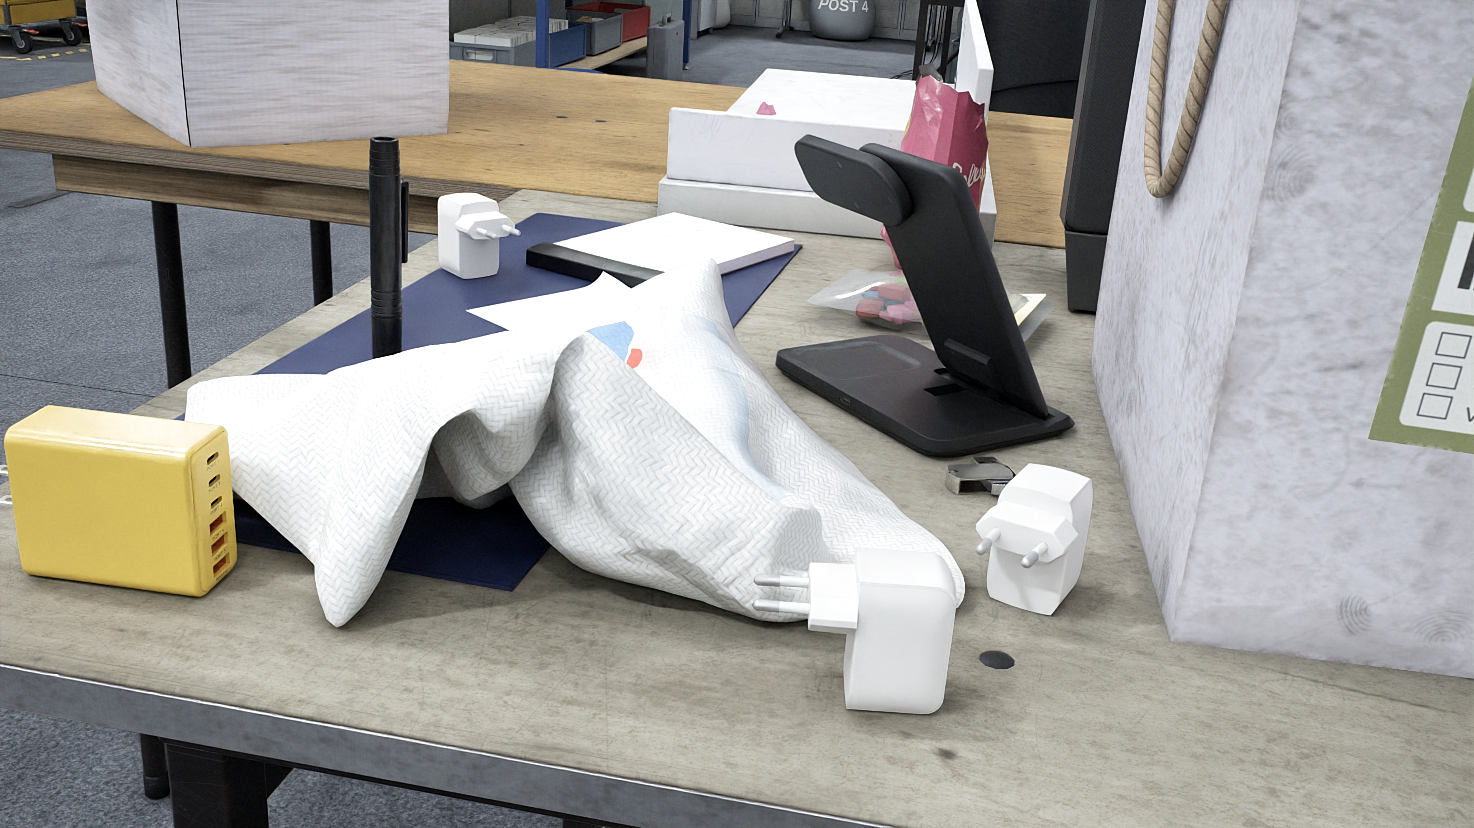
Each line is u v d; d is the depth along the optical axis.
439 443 0.529
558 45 5.967
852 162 0.678
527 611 0.523
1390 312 0.477
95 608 0.505
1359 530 0.507
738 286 0.939
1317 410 0.493
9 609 0.500
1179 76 0.635
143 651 0.480
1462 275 0.469
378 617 0.512
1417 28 0.444
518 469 0.513
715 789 0.430
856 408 0.723
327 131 1.308
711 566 0.505
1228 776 0.453
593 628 0.514
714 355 0.615
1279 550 0.514
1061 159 1.468
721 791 0.430
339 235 3.906
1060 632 0.534
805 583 0.479
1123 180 0.777
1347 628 0.521
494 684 0.475
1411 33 0.445
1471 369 0.480
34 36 7.089
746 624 0.524
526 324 0.833
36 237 3.692
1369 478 0.499
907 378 0.758
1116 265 0.768
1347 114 0.456
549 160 1.294
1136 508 0.631
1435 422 0.489
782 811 0.426
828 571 0.475
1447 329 0.477
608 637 0.509
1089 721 0.478
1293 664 0.523
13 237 3.678
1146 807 0.435
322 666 0.479
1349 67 0.451
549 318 0.846
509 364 0.487
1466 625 0.514
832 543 0.578
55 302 3.205
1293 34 0.450
